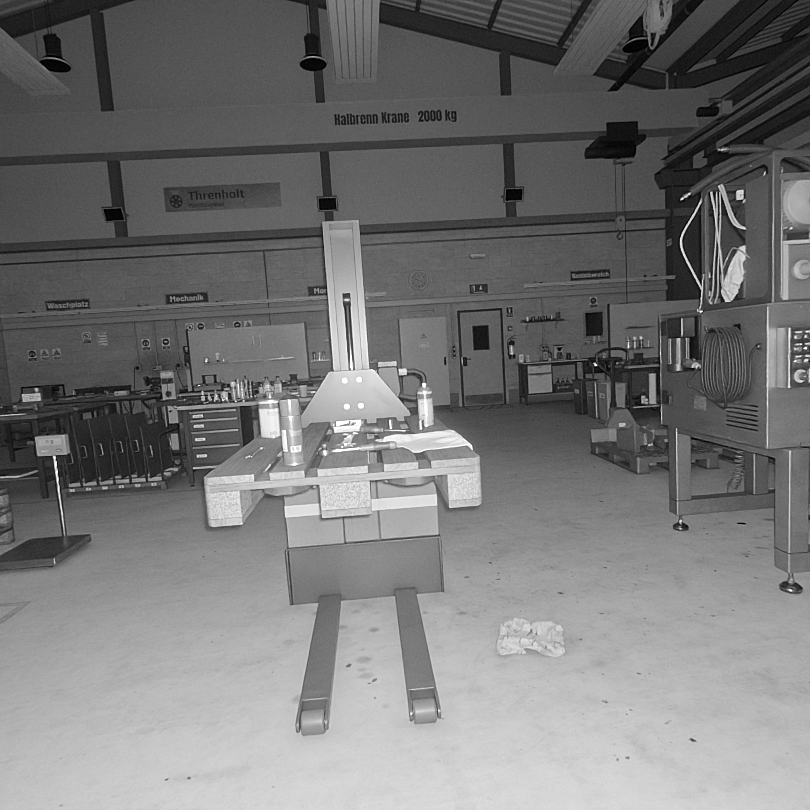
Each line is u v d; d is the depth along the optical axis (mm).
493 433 8535
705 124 10534
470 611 2829
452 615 2799
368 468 1710
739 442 2958
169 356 12158
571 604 2835
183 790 1760
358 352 2999
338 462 1719
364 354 2853
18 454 9590
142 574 3629
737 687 2091
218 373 9488
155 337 12100
